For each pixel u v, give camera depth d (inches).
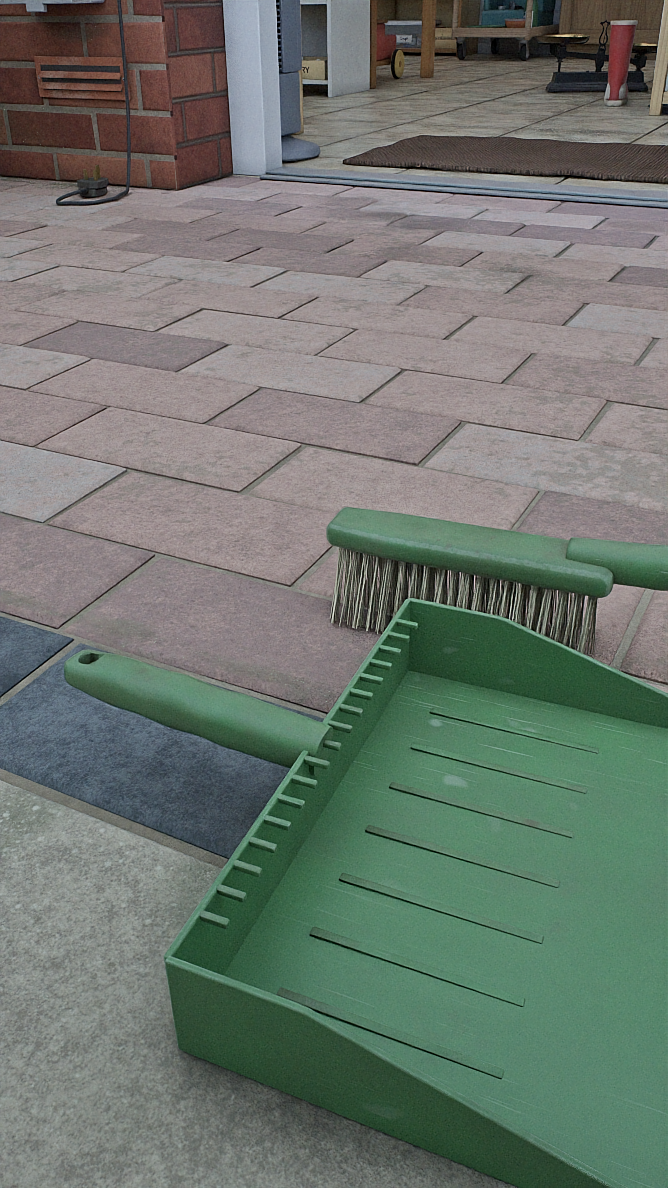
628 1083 12.98
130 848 16.95
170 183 73.36
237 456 31.15
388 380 37.45
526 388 36.14
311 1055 12.39
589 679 19.32
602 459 30.67
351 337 41.63
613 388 35.99
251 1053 12.94
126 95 70.37
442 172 78.86
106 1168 12.32
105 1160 12.41
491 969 14.54
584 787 17.78
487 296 47.00
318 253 55.15
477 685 20.48
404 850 16.60
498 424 33.41
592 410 34.20
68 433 32.98
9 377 37.85
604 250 55.00
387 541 21.49
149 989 14.54
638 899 15.60
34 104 75.54
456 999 14.12
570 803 17.47
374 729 19.34
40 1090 13.21
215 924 13.25
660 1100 12.78
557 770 18.22
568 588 20.33
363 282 49.67
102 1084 13.28
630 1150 12.23
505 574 20.73
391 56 159.24
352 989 14.30
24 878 16.40
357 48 138.44
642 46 131.96
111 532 26.95
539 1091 12.91
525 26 192.19
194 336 42.48
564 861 16.31
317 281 50.01
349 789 17.90
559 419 33.51
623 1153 12.20
